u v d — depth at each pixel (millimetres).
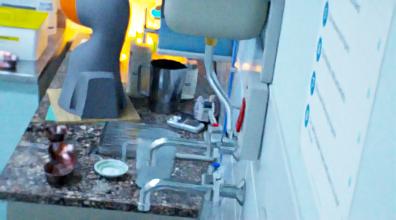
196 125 2522
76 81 2497
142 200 1519
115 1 2390
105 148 2279
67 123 2462
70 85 2514
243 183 1500
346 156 693
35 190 2049
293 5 1136
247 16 1374
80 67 2478
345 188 685
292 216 918
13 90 2883
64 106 2528
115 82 2524
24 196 2034
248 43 1767
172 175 2211
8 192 2030
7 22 2930
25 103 2904
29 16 3034
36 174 2132
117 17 2402
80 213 2053
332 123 769
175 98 2618
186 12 1371
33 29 2922
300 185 918
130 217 2057
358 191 640
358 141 655
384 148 576
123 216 2056
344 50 748
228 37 1403
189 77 2740
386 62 595
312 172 848
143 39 2242
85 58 2463
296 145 977
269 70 1282
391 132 562
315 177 828
